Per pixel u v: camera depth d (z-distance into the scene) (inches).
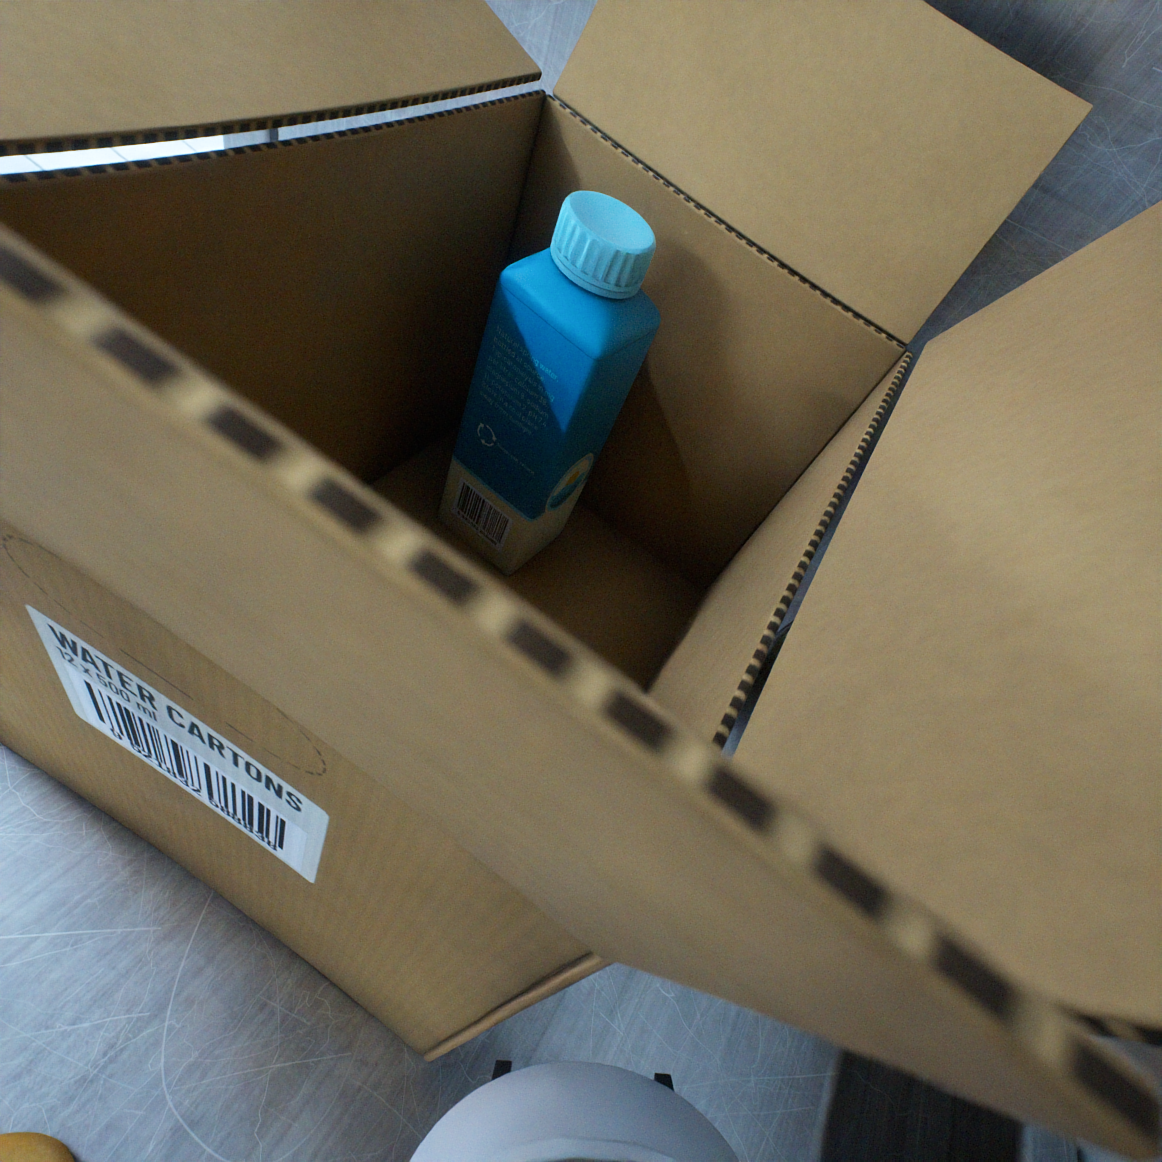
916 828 4.03
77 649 6.67
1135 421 6.07
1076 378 7.43
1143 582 4.50
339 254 10.83
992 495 6.54
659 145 13.01
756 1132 11.78
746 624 8.43
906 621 5.74
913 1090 11.13
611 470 17.36
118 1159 9.27
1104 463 5.83
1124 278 8.85
